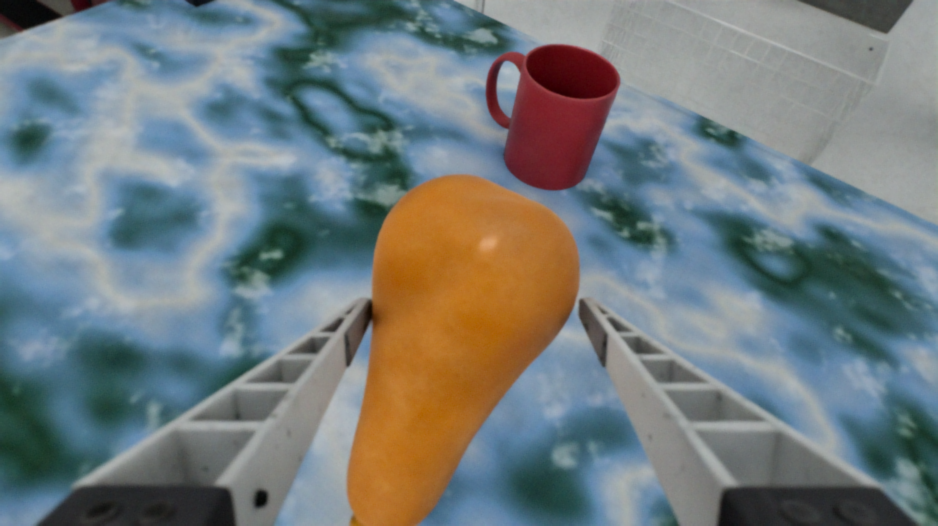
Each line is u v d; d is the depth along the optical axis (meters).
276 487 0.094
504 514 0.308
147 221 0.407
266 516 0.089
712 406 0.109
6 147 0.436
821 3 0.689
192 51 0.546
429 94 0.549
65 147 0.444
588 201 0.479
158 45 0.546
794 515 0.069
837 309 0.435
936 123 0.704
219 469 0.095
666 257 0.448
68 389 0.322
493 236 0.145
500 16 0.975
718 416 0.108
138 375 0.333
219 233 0.408
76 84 0.494
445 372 0.152
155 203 0.419
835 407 0.378
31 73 0.496
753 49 0.772
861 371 0.400
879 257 0.479
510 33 0.645
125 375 0.332
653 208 0.483
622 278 0.428
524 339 0.155
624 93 0.594
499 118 0.510
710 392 0.108
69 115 0.468
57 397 0.319
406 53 0.591
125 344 0.344
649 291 0.423
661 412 0.101
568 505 0.315
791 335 0.413
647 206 0.484
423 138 0.505
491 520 0.305
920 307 0.447
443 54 0.599
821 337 0.415
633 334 0.140
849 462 0.354
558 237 0.157
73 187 0.419
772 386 0.383
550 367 0.371
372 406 0.161
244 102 0.507
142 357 0.340
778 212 0.500
